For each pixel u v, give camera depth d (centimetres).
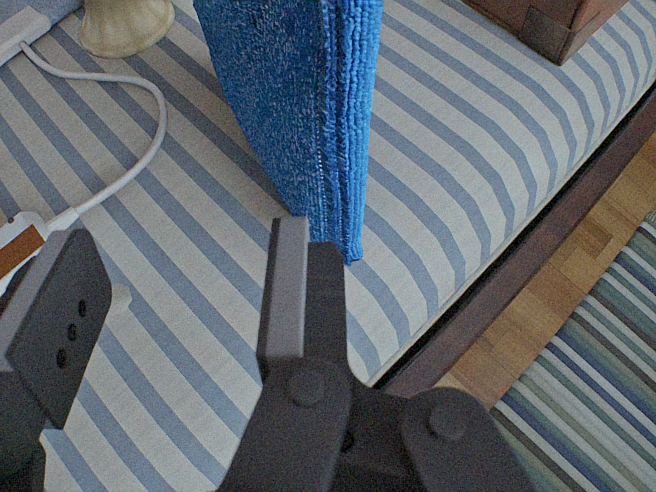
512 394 77.9
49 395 9.0
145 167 35.3
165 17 40.6
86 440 27.8
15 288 9.9
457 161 34.8
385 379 44.2
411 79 37.9
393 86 37.6
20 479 8.2
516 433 75.4
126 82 38.1
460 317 39.4
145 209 34.0
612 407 76.3
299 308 8.5
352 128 19.9
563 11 34.7
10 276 29.3
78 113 37.6
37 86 39.1
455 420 6.4
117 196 34.4
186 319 30.8
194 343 30.2
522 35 38.9
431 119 36.2
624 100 42.1
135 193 34.5
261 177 34.6
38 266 9.8
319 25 15.3
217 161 35.3
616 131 55.1
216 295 31.3
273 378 7.3
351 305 31.3
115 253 33.2
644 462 72.4
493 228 35.4
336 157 21.1
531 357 80.8
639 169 95.6
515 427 75.7
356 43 16.0
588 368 79.1
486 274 47.2
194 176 34.9
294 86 19.9
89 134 36.7
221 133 36.3
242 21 22.3
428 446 6.4
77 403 28.8
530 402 77.2
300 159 23.3
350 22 15.4
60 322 9.7
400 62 38.6
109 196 34.4
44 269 9.7
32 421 8.7
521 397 77.6
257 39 22.8
